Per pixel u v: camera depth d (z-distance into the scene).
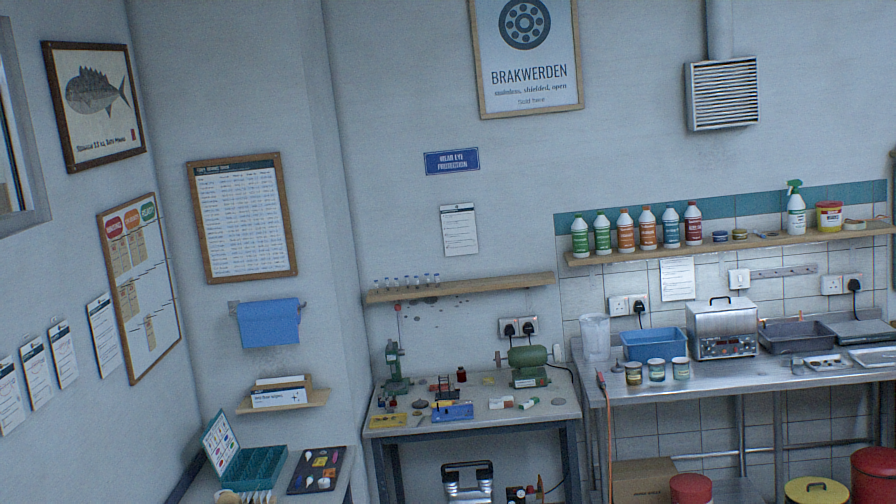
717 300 3.707
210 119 3.151
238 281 3.261
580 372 3.670
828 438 4.030
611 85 3.703
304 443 3.419
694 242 3.713
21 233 2.228
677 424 4.030
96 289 2.618
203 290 3.292
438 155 3.778
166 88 3.130
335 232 3.418
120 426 2.684
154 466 2.909
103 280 2.671
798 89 3.690
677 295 3.885
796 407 4.000
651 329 3.810
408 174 3.803
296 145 3.165
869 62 3.660
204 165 3.167
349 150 3.786
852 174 3.764
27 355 2.176
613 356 3.814
